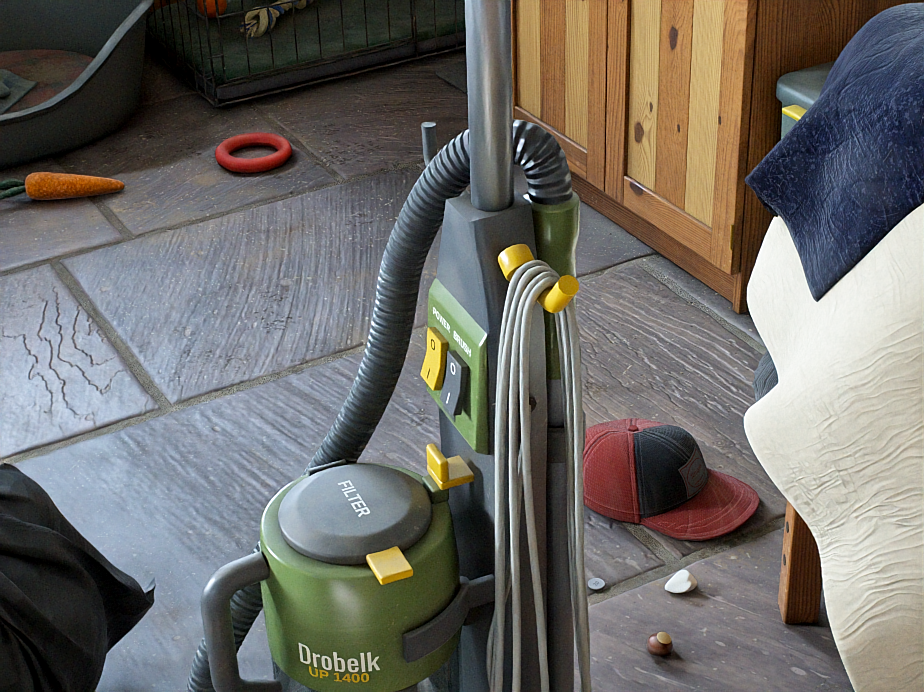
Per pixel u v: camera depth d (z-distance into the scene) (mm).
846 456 1365
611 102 2777
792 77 2421
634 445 2206
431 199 1222
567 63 2880
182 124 3388
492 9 1094
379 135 3305
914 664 1402
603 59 2760
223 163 3179
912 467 1347
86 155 3271
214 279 2818
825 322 1407
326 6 3760
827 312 1411
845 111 1436
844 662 1406
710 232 2630
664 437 2219
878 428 1350
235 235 2956
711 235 2631
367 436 1330
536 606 1243
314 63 3472
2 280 2843
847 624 1399
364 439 1329
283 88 3534
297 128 3349
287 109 3435
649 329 2634
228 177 3165
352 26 3637
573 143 2931
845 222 1406
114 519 2253
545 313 1238
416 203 1230
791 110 2360
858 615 1395
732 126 2496
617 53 2717
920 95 1356
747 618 2037
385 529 1233
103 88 3242
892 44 1437
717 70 2500
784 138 1487
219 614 1249
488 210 1172
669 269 2802
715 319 2659
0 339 2672
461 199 1191
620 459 2197
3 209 3077
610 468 2198
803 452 1384
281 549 1242
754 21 2400
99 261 2888
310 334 2655
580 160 2923
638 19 2648
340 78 3571
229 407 2480
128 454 2384
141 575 2148
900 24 1470
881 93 1396
